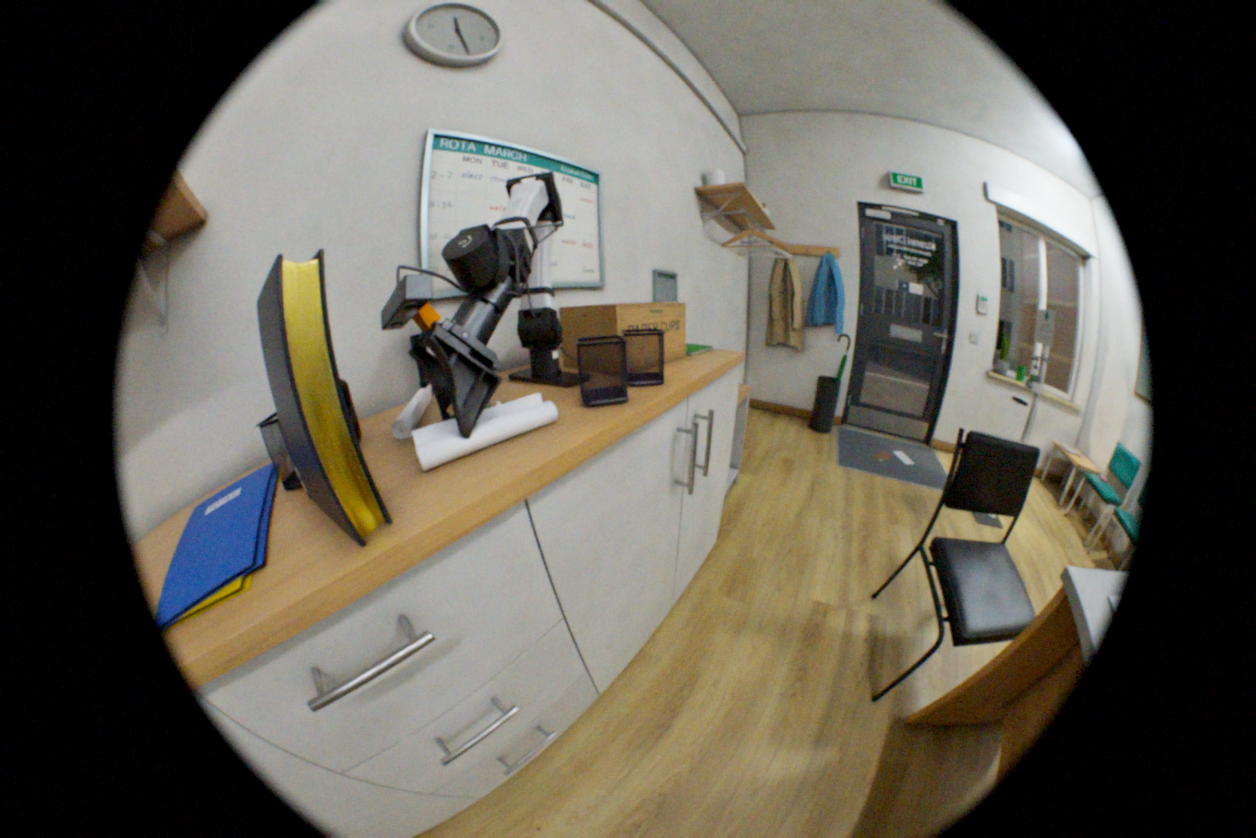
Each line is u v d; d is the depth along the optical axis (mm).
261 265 184
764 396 2800
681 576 884
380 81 177
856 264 1849
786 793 251
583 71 570
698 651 792
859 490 1505
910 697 363
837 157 1507
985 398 1356
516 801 265
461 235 264
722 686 654
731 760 406
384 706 139
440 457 282
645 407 449
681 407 586
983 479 455
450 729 210
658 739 504
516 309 732
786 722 482
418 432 289
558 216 508
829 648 687
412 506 221
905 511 1235
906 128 921
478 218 554
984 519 909
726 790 313
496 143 492
